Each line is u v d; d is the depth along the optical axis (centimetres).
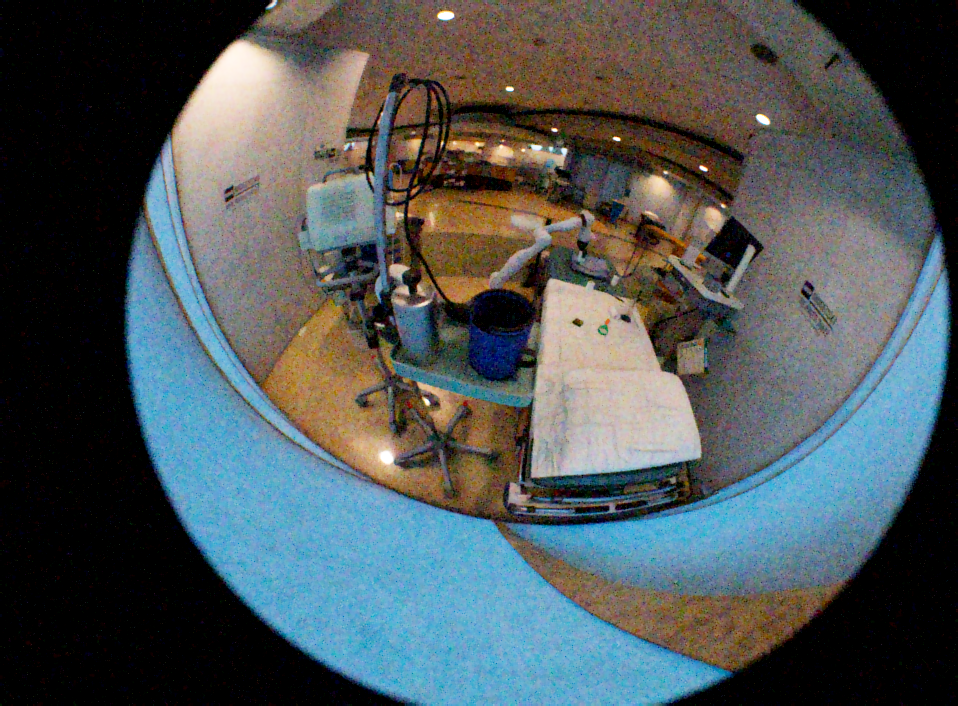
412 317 31.0
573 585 6.1
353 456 79.8
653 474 60.8
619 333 121.0
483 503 87.9
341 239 51.8
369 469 79.0
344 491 16.6
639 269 409.0
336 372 115.4
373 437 95.5
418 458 97.4
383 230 29.6
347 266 61.5
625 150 585.2
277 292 86.6
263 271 64.7
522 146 948.3
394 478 82.0
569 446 56.9
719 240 92.9
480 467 105.0
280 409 63.6
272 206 53.3
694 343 116.6
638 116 301.7
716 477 87.0
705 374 141.4
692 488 102.1
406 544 9.3
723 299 103.3
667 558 7.7
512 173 734.8
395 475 83.7
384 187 25.0
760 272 97.0
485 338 33.7
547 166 1017.9
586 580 6.8
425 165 622.0
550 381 80.9
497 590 5.1
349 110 74.1
